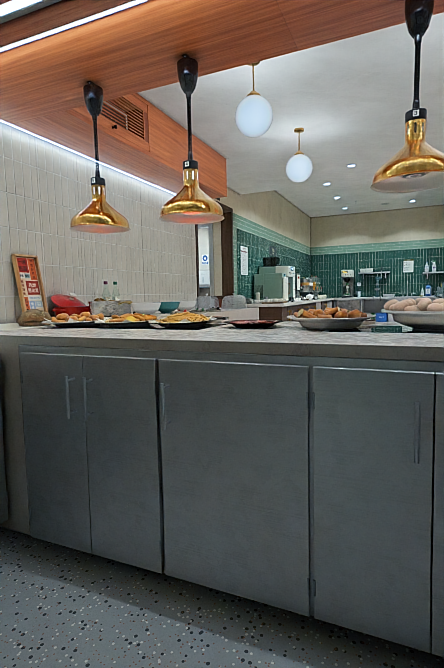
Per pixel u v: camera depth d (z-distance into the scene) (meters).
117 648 1.270
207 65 1.966
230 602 1.444
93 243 3.310
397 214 9.905
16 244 2.660
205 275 8.881
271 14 1.623
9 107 2.361
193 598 1.467
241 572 1.388
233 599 1.458
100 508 1.608
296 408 1.260
